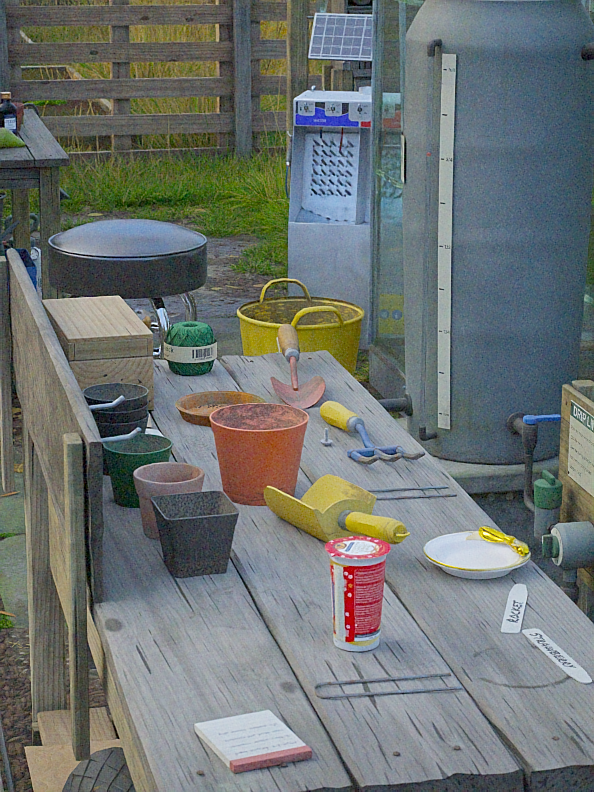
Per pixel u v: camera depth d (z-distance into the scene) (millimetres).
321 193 6838
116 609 2244
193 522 2313
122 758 2838
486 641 2158
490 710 1992
